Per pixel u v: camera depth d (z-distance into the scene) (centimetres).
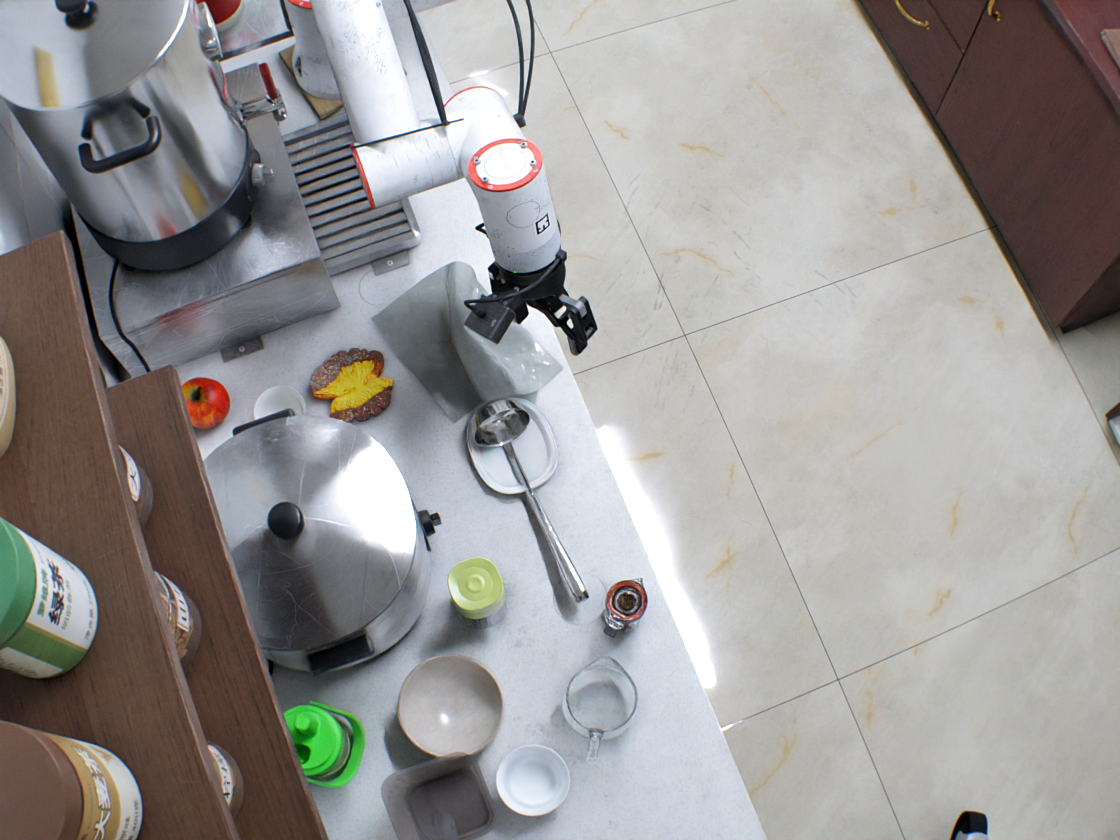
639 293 268.8
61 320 83.9
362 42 131.0
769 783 233.2
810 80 288.2
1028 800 230.5
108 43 118.5
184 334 161.2
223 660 103.5
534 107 285.3
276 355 169.2
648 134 282.7
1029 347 264.4
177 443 110.2
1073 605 244.4
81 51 118.1
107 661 75.7
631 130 283.0
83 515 79.0
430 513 161.6
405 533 138.5
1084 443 256.6
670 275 270.3
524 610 157.2
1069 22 204.5
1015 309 267.6
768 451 256.5
